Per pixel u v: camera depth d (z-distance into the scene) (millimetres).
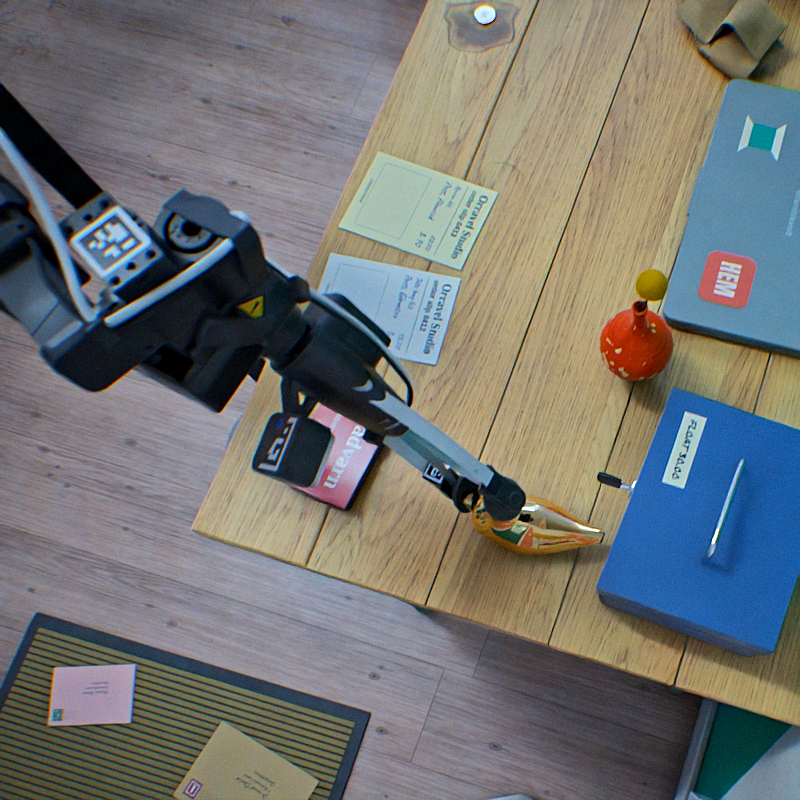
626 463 728
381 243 783
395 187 796
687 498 629
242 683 1412
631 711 1400
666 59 831
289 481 495
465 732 1394
